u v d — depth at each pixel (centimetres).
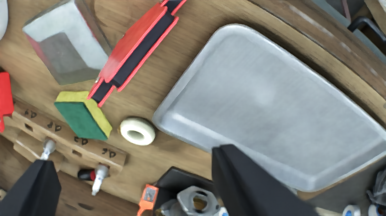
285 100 29.6
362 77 25.3
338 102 28.2
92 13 25.9
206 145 35.8
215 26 24.9
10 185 52.9
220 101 31.7
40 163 5.7
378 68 25.6
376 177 37.3
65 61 28.8
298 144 35.1
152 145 42.7
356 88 26.6
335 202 48.6
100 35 27.3
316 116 30.5
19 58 33.2
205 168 45.1
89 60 28.2
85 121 36.9
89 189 63.5
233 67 27.6
